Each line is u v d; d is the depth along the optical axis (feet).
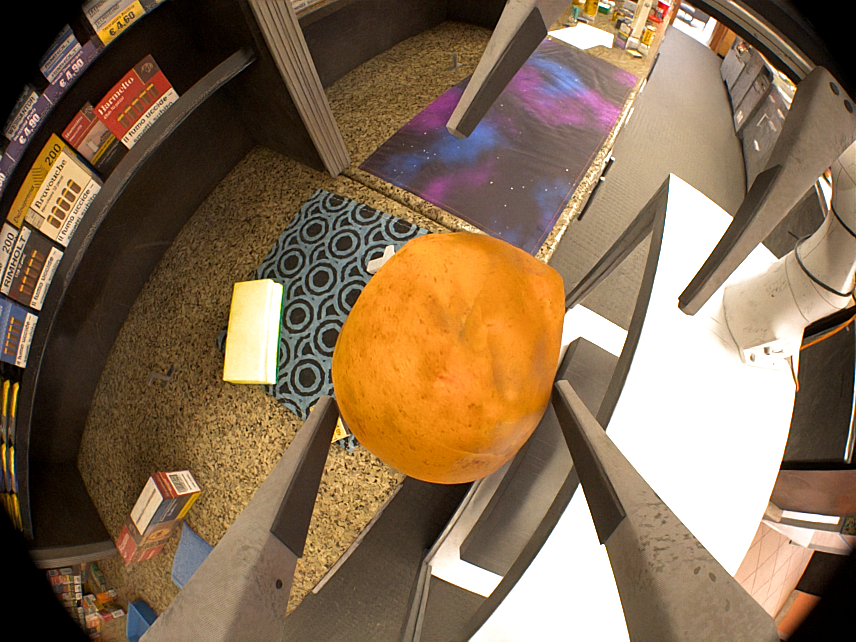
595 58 2.087
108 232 1.120
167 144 1.217
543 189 1.566
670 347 1.164
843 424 0.894
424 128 1.757
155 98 0.626
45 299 0.504
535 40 0.233
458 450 0.211
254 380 1.190
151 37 0.620
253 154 1.833
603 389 3.003
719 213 1.371
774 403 1.003
